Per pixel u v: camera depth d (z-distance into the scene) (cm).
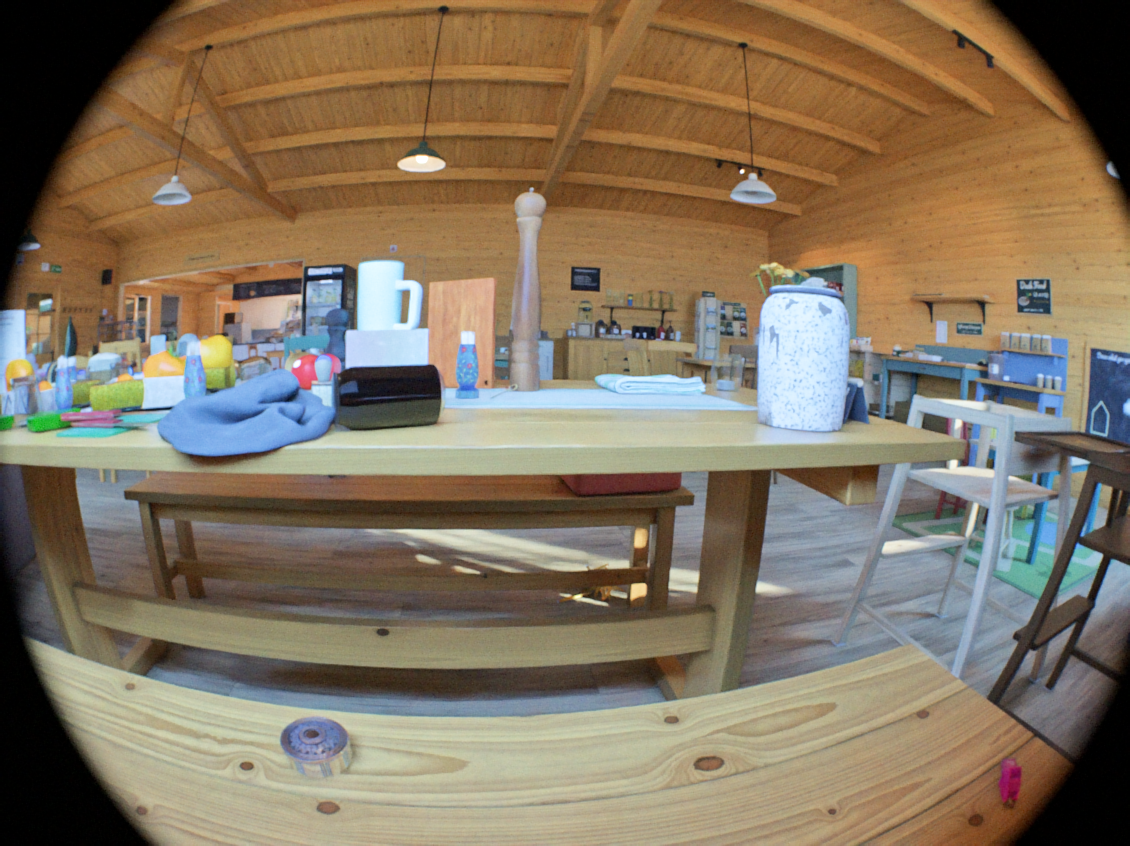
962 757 37.8
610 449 49.7
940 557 202.2
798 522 260.4
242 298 942.9
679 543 233.4
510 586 154.8
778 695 56.2
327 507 127.8
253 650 84.0
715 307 724.9
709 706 55.2
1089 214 232.3
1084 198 232.9
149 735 35.3
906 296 490.3
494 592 181.3
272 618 84.3
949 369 381.8
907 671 56.8
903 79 350.4
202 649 117.8
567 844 35.0
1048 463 95.2
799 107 456.4
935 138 396.5
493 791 41.2
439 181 626.8
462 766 44.3
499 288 726.1
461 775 43.0
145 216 511.2
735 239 773.4
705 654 102.9
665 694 122.4
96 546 163.1
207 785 32.3
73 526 77.0
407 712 111.6
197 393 60.1
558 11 325.5
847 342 60.8
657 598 150.8
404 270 697.4
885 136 474.7
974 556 197.3
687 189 648.6
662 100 472.0
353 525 133.3
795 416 61.6
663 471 51.0
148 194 485.0
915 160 436.0
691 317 781.6
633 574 161.1
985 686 105.3
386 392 51.9
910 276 479.7
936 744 41.3
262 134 448.7
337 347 106.3
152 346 310.8
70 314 474.1
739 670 94.3
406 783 40.7
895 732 45.3
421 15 327.7
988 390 358.2
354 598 166.7
